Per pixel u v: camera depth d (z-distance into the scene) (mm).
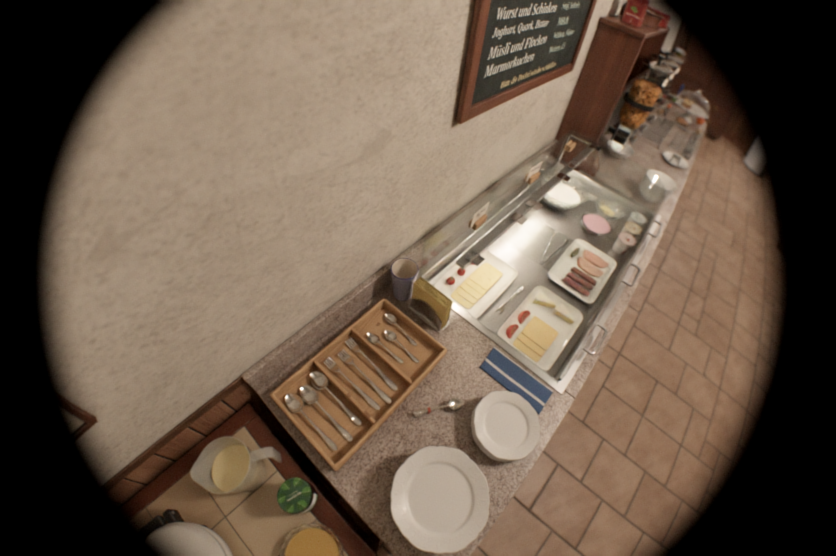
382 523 672
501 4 658
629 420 1707
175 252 468
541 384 889
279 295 716
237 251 561
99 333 432
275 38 395
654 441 1635
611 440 1639
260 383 822
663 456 1584
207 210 472
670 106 1727
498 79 839
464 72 724
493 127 1013
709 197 3158
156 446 658
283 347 821
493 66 785
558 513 1421
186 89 354
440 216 1105
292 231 634
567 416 1713
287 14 386
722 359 1964
